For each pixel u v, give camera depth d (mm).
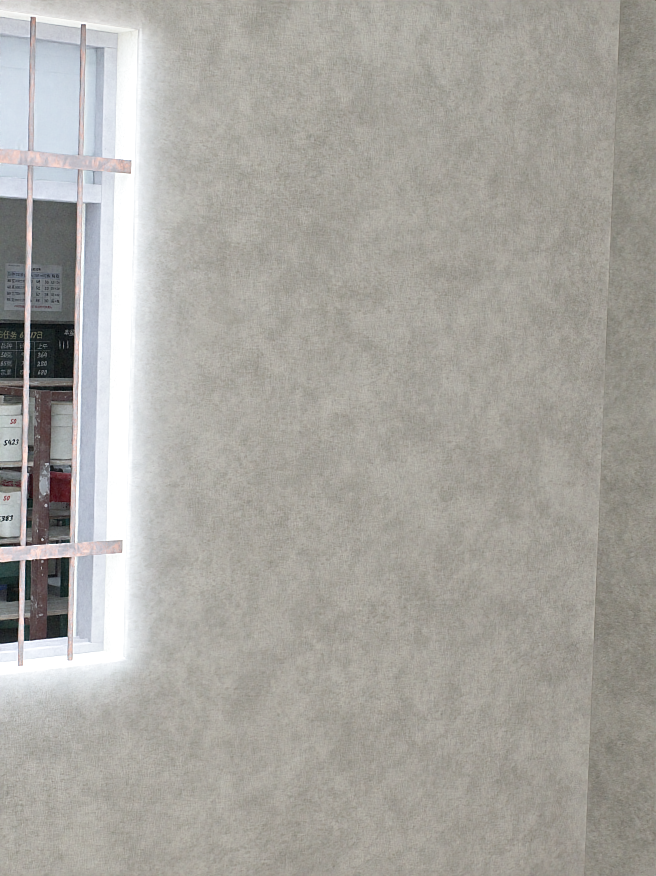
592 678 5171
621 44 5043
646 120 4980
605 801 5142
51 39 4029
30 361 11867
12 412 5912
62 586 9651
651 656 5003
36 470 5876
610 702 5121
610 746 5124
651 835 5016
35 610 5898
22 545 4007
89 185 4116
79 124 4025
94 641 4213
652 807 5011
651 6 4959
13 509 5914
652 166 4967
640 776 5042
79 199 4034
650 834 5018
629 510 5053
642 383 5008
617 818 5109
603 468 5123
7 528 5910
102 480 4195
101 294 4157
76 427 4070
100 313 4159
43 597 5906
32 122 3945
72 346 12058
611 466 5100
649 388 4990
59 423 6007
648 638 5010
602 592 5135
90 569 4204
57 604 6130
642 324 5004
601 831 5156
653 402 4980
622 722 5088
